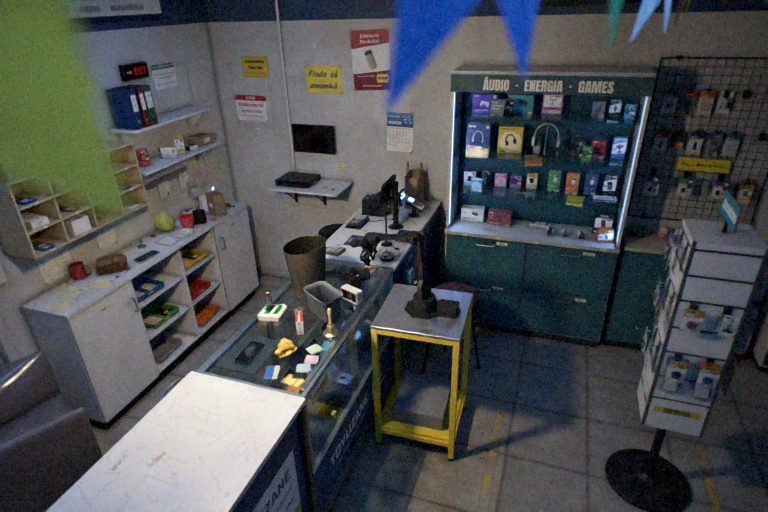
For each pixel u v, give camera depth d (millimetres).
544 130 3583
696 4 2996
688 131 3301
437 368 3721
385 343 3176
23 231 2663
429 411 2990
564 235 3627
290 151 4361
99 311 3034
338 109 4042
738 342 2250
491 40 3449
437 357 3834
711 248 2044
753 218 3382
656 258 3439
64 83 86
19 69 80
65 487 2466
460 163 3894
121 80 3390
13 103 80
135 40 3454
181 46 3864
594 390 3468
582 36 3261
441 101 3744
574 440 3087
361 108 3975
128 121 3306
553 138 3587
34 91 82
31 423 2657
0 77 78
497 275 3830
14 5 77
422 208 3760
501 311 3958
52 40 83
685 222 2227
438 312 2763
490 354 3847
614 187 3513
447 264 3932
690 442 3049
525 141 3660
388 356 3275
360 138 4091
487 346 3936
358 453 3047
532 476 2867
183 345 3887
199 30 4024
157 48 3645
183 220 3800
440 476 2884
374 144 4073
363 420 2949
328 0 3690
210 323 4143
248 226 4408
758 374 3565
